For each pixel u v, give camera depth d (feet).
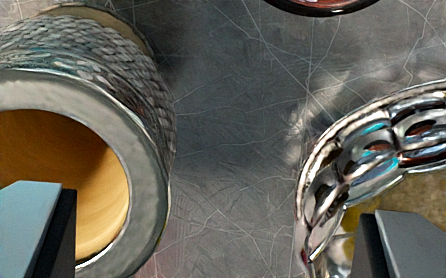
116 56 1.139
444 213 1.428
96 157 1.330
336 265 1.463
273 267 1.526
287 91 1.399
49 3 1.352
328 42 1.366
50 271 0.368
